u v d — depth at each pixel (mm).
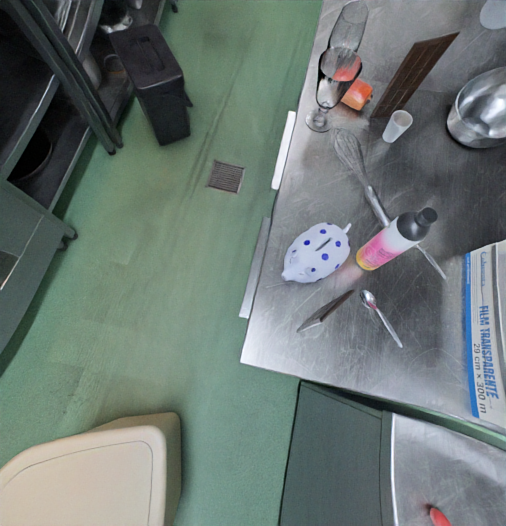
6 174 1127
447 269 633
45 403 1302
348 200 669
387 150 718
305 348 564
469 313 597
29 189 1370
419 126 747
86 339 1390
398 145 725
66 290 1453
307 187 673
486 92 740
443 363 572
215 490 1243
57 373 1339
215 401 1344
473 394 552
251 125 1827
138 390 1338
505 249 592
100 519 772
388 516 509
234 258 1558
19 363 1344
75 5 1315
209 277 1518
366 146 718
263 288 594
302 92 758
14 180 1332
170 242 1562
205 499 1232
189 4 2091
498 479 525
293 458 1100
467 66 833
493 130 746
